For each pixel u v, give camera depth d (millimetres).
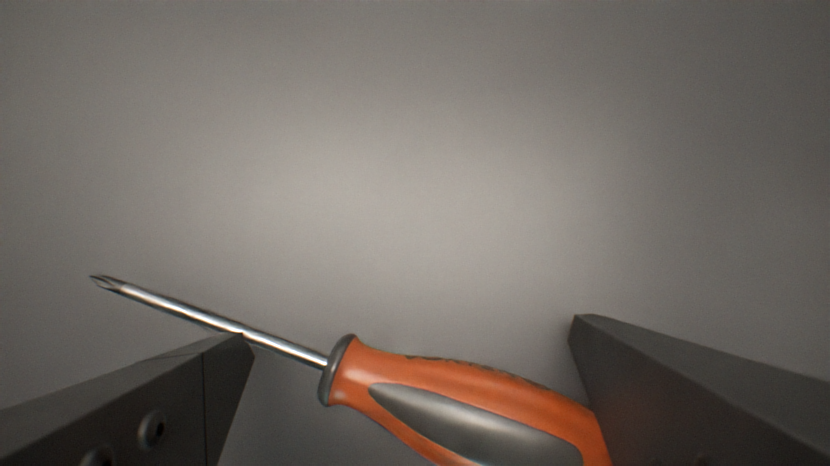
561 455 87
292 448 116
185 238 128
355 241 125
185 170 132
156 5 143
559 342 116
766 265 116
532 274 120
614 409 85
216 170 131
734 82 126
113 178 133
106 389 67
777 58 127
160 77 138
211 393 90
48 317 126
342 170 129
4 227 132
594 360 94
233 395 100
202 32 140
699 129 124
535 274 120
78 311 126
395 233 124
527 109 128
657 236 120
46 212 132
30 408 61
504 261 121
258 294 123
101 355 123
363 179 128
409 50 134
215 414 91
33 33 144
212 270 126
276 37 138
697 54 128
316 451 115
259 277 124
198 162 132
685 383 60
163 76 138
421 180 127
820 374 111
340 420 116
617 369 83
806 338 113
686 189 121
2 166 136
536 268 120
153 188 131
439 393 93
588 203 122
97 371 122
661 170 123
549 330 117
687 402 60
